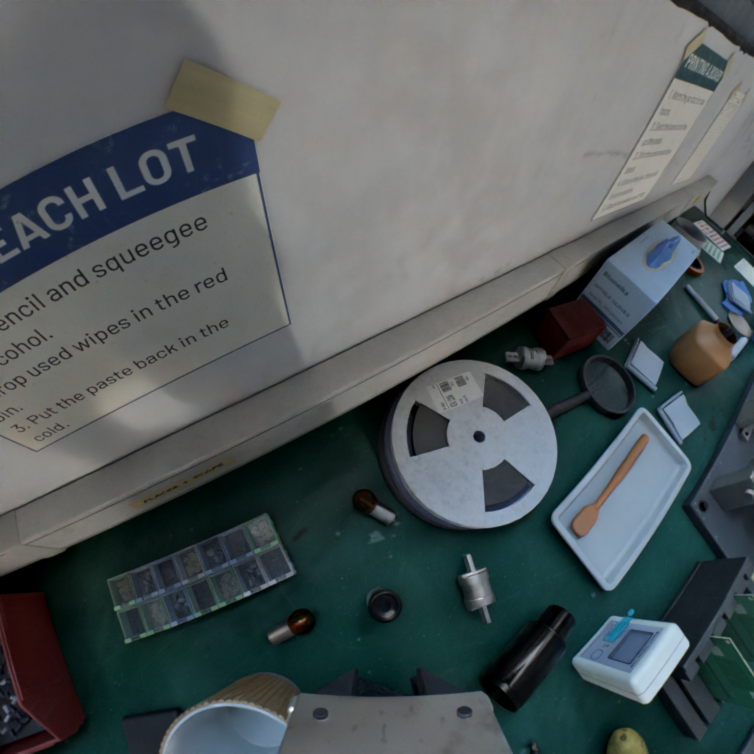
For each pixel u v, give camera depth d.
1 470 0.177
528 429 0.332
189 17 0.079
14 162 0.081
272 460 0.350
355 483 0.339
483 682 0.223
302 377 0.290
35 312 0.122
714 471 0.315
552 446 0.321
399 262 0.246
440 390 0.355
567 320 0.394
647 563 0.280
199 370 0.221
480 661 0.245
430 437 0.331
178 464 0.247
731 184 1.109
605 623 0.249
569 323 0.391
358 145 0.152
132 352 0.174
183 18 0.078
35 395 0.153
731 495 0.274
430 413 0.344
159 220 0.128
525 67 0.153
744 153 0.757
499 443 0.325
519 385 0.359
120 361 0.173
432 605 0.276
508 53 0.141
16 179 0.084
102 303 0.141
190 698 0.221
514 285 0.353
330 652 0.253
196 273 0.160
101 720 0.198
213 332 0.199
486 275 0.343
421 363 0.342
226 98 0.104
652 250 0.394
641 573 0.275
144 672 0.229
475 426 0.334
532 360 0.391
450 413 0.342
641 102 0.231
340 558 0.300
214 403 0.262
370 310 0.277
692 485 0.323
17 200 0.089
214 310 0.186
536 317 0.458
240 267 0.172
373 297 0.265
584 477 0.322
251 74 0.103
